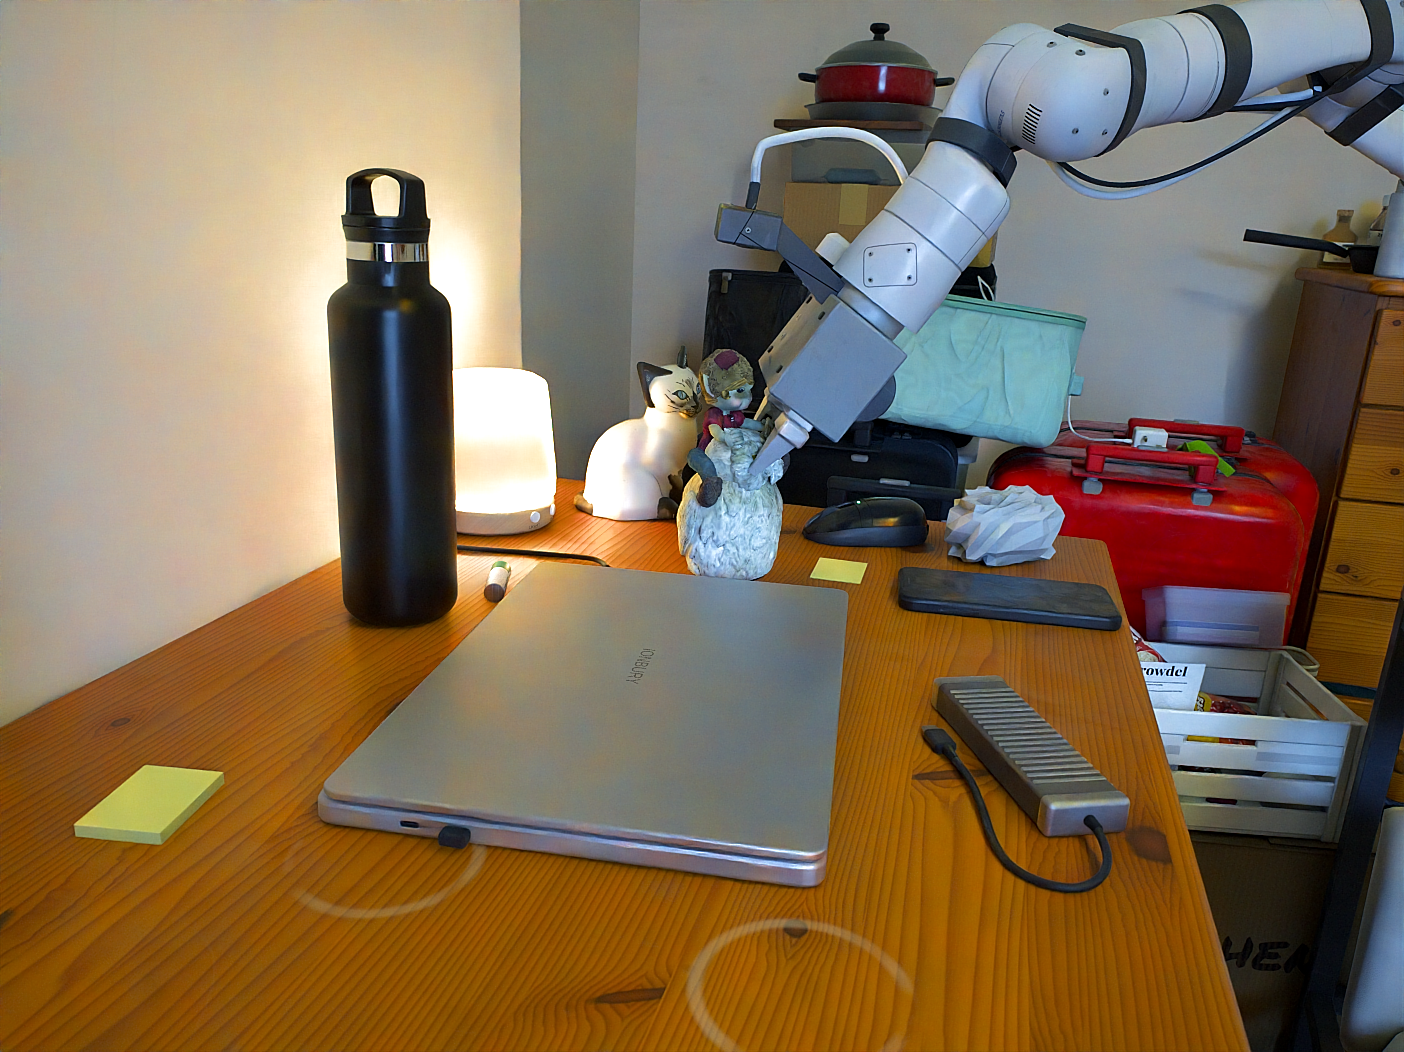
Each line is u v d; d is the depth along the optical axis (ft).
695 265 8.214
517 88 3.451
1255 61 2.404
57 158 1.835
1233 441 5.784
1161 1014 1.244
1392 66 2.575
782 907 1.403
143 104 1.999
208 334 2.236
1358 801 4.053
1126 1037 1.206
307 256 2.521
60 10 1.806
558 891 1.414
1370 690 6.720
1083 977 1.299
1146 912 1.427
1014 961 1.321
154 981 1.223
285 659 2.068
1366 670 6.136
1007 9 7.178
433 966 1.267
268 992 1.214
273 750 1.734
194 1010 1.183
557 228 6.872
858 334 2.321
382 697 1.932
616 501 3.042
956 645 2.286
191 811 1.544
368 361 2.051
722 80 7.794
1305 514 5.761
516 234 3.571
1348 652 6.133
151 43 2.000
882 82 6.271
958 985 1.275
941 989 1.268
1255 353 7.337
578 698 1.825
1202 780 4.240
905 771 1.759
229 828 1.519
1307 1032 4.353
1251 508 5.017
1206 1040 1.207
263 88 2.307
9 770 1.640
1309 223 7.042
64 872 1.406
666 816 1.486
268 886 1.397
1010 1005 1.247
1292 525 4.995
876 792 1.692
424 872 1.441
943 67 7.378
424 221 2.066
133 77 1.969
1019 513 2.762
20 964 1.239
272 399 2.461
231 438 2.343
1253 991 4.461
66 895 1.362
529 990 1.236
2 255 1.757
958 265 2.368
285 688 1.949
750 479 2.496
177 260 2.128
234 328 2.310
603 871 1.461
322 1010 1.191
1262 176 7.042
